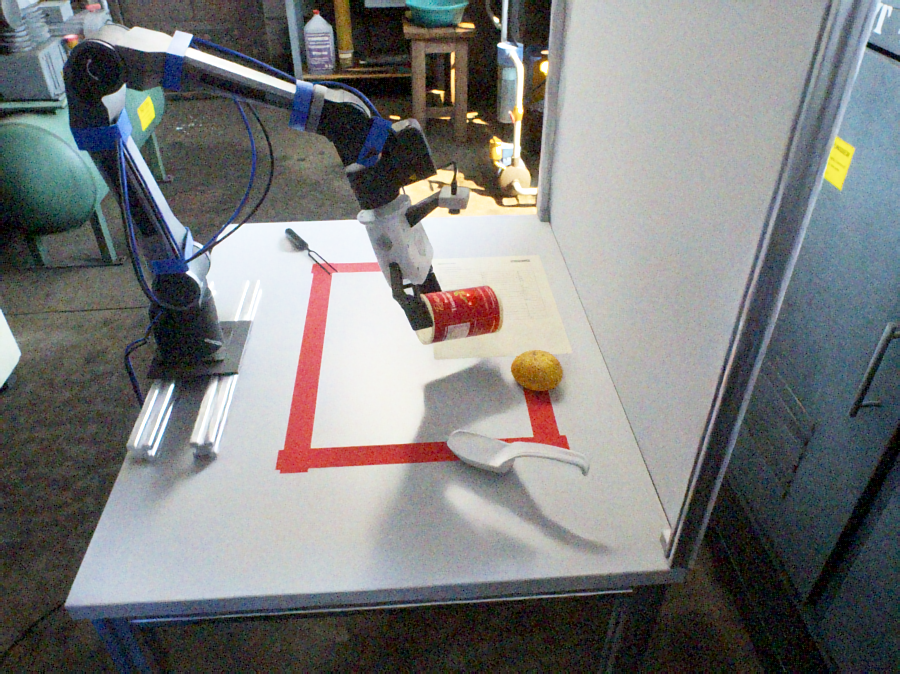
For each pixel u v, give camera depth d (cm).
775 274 52.5
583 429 91.7
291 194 344.3
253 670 149.3
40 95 254.8
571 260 122.0
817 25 43.5
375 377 100.6
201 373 95.8
